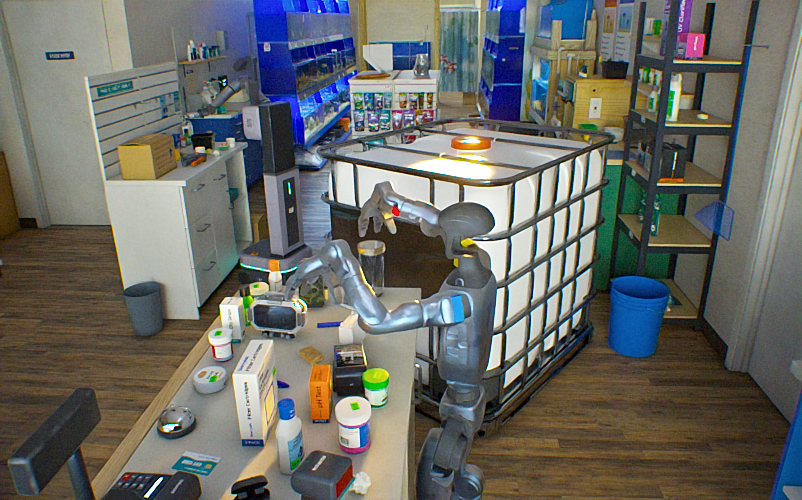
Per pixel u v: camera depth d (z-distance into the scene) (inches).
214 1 259.57
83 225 218.77
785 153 105.29
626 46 197.64
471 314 57.28
